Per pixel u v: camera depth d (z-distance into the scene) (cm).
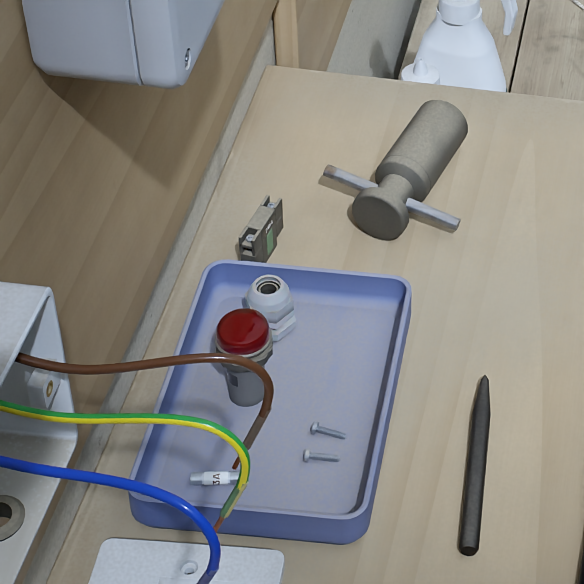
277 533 80.3
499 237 98.7
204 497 82.3
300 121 106.6
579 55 160.9
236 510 79.4
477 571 80.0
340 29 127.8
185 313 92.7
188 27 63.5
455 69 132.9
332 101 108.4
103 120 73.2
